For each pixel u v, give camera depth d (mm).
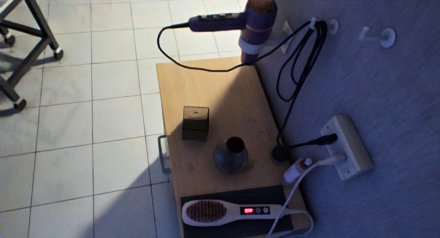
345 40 572
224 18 678
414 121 444
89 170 1526
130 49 1982
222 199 773
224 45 2109
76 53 1909
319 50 605
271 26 704
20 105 1624
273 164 846
